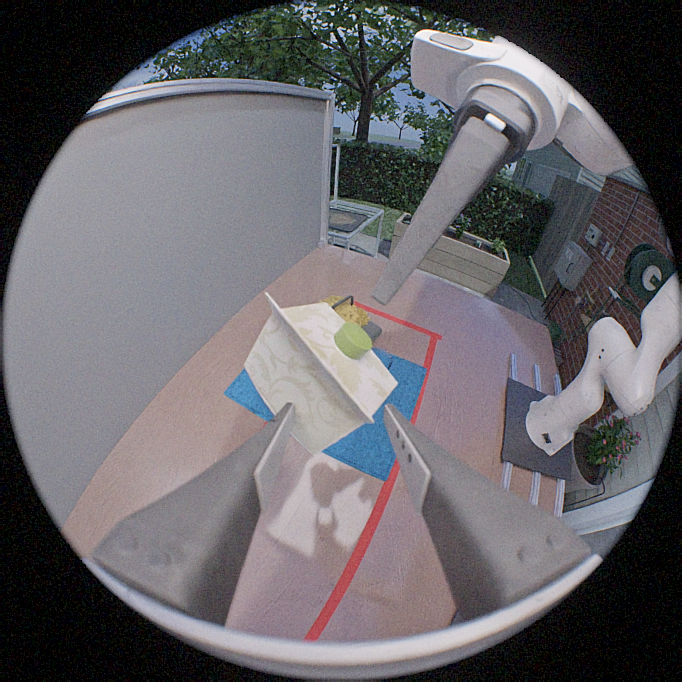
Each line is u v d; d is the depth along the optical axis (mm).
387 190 4245
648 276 668
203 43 2527
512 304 2588
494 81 81
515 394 650
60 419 291
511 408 616
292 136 663
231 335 771
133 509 368
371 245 3181
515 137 74
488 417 625
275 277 978
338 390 104
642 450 586
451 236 2581
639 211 830
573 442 1014
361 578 353
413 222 107
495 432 592
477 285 2610
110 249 338
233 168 540
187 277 576
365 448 557
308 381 114
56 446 274
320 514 449
